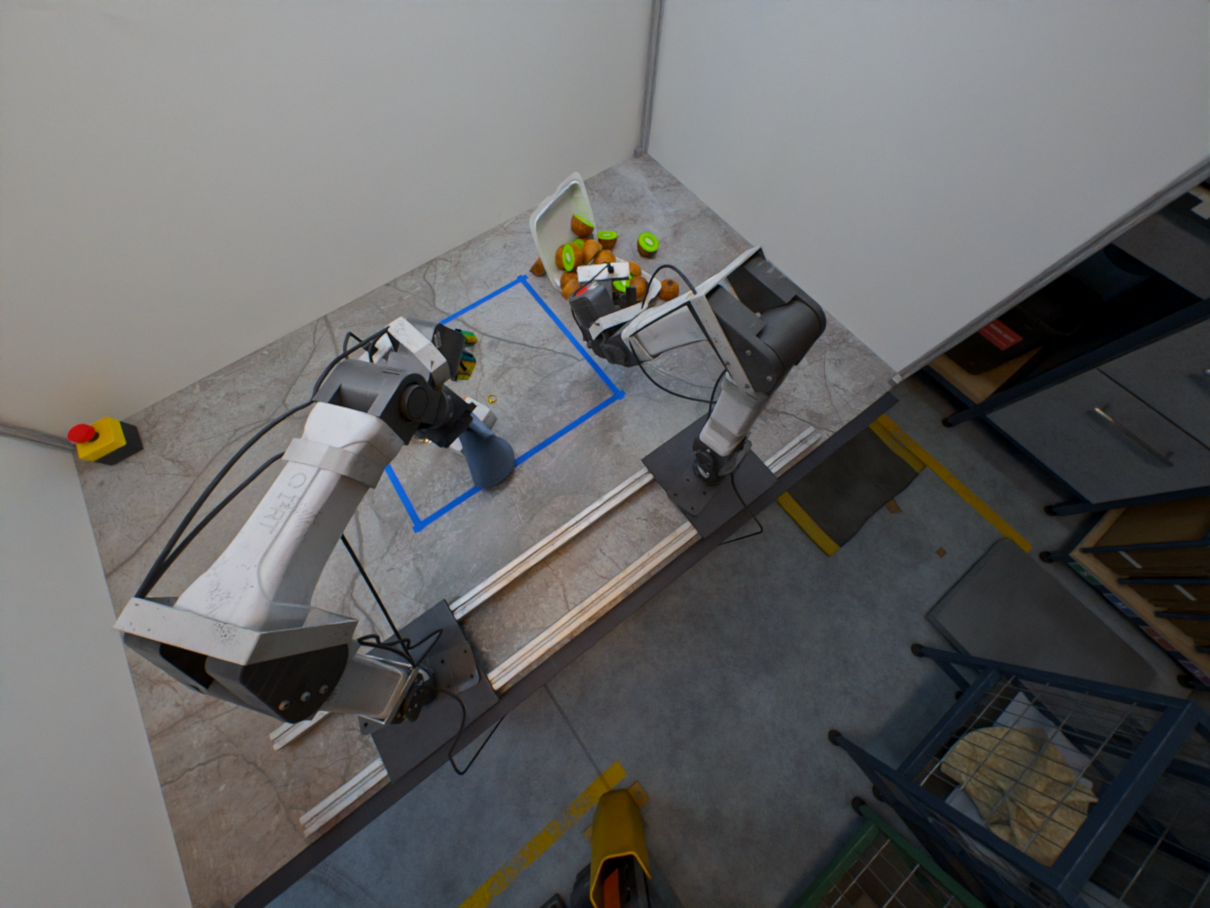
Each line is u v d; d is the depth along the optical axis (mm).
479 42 701
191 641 243
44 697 566
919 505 1500
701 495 721
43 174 532
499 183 932
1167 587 1202
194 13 504
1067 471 1324
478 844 1171
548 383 858
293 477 300
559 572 722
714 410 540
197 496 781
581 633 689
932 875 910
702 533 707
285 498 292
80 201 570
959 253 644
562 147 956
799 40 661
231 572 267
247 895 576
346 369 347
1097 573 1305
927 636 1346
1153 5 397
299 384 865
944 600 1342
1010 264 600
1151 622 1253
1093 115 463
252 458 807
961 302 681
